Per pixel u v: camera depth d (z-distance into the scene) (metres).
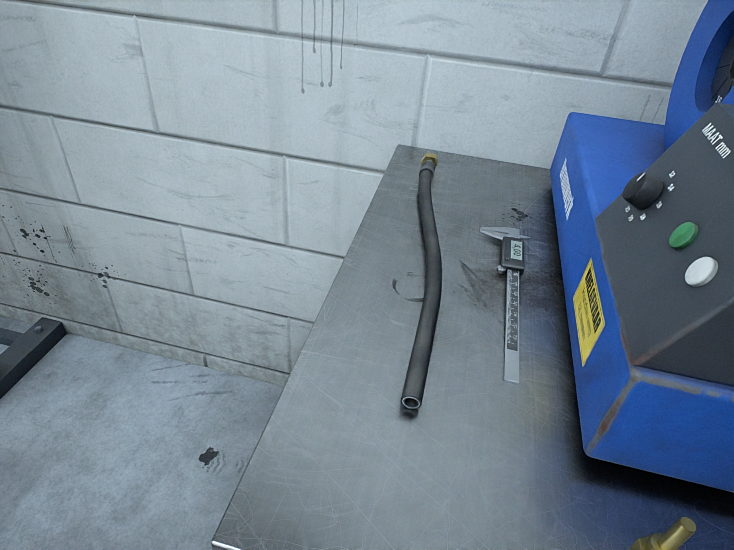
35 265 1.558
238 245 1.296
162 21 0.990
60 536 1.220
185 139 1.144
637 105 0.869
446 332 0.584
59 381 1.580
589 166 0.663
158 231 1.337
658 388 0.376
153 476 1.355
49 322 1.696
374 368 0.533
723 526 0.421
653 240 0.438
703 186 0.414
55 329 1.680
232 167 1.155
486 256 0.710
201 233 1.303
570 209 0.679
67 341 1.713
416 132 1.000
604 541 0.405
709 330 0.346
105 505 1.286
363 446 0.459
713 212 0.387
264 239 1.263
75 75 1.111
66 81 1.126
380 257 0.692
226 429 1.482
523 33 0.846
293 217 1.198
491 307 0.624
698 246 0.383
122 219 1.344
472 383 0.526
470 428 0.482
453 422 0.486
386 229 0.749
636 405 0.391
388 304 0.616
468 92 0.925
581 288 0.551
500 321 0.604
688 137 0.471
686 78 0.683
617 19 0.801
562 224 0.708
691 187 0.428
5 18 1.069
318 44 0.940
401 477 0.437
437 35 0.880
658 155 0.706
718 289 0.343
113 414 1.498
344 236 1.194
